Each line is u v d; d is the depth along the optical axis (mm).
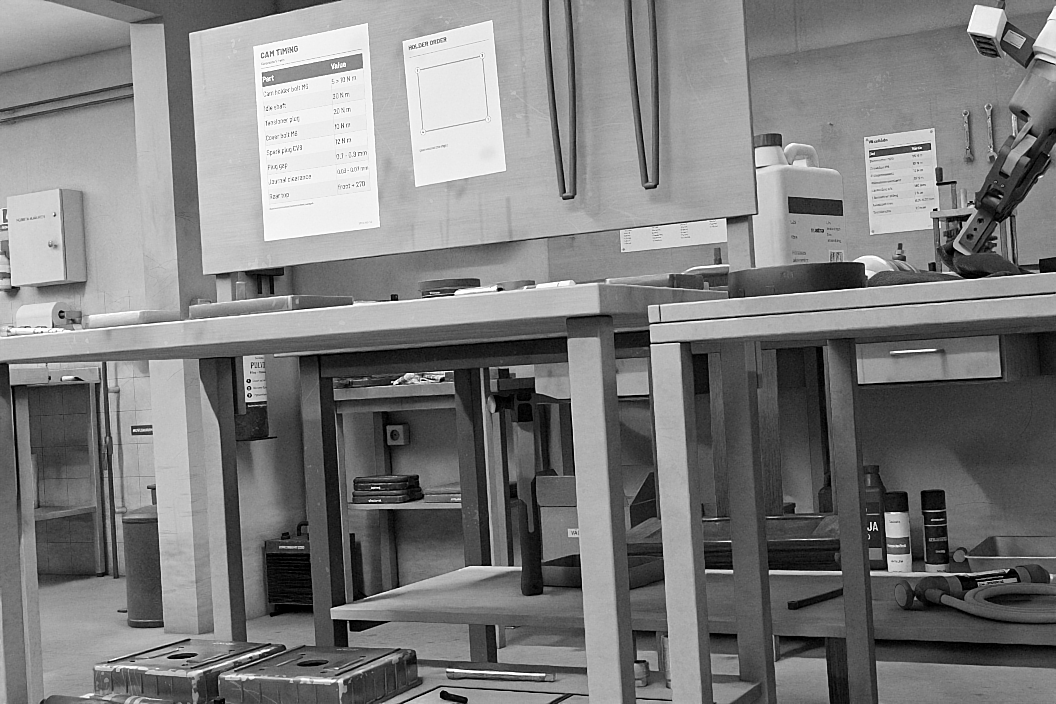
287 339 1502
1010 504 4061
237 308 1550
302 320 1478
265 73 2105
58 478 6536
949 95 4106
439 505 4623
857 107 4234
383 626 4634
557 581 2367
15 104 6629
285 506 5144
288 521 5154
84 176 6428
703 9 1777
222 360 2125
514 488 4670
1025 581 2008
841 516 1805
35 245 6386
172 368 4724
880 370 3579
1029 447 4034
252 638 4558
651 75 1779
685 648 1272
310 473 2315
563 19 1870
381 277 5073
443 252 4948
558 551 4262
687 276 1559
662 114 1805
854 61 4236
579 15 1859
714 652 3904
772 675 1734
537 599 2252
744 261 1769
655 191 1812
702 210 1782
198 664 1783
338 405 4765
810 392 4263
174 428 4724
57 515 6143
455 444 4938
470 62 1938
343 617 2276
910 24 4173
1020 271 1244
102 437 6402
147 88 4756
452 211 1955
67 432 6504
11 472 1756
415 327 1412
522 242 4799
